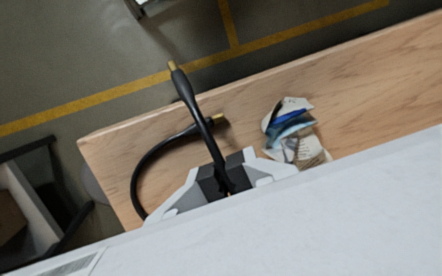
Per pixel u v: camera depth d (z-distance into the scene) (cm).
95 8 87.9
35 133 94.7
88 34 89.6
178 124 16.3
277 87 17.1
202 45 99.5
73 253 5.4
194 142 16.9
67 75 91.7
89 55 91.5
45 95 91.9
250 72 107.1
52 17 85.8
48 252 73.2
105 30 90.5
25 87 89.8
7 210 67.9
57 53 89.1
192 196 7.9
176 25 95.3
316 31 108.7
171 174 17.1
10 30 84.1
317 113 18.4
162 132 16.2
